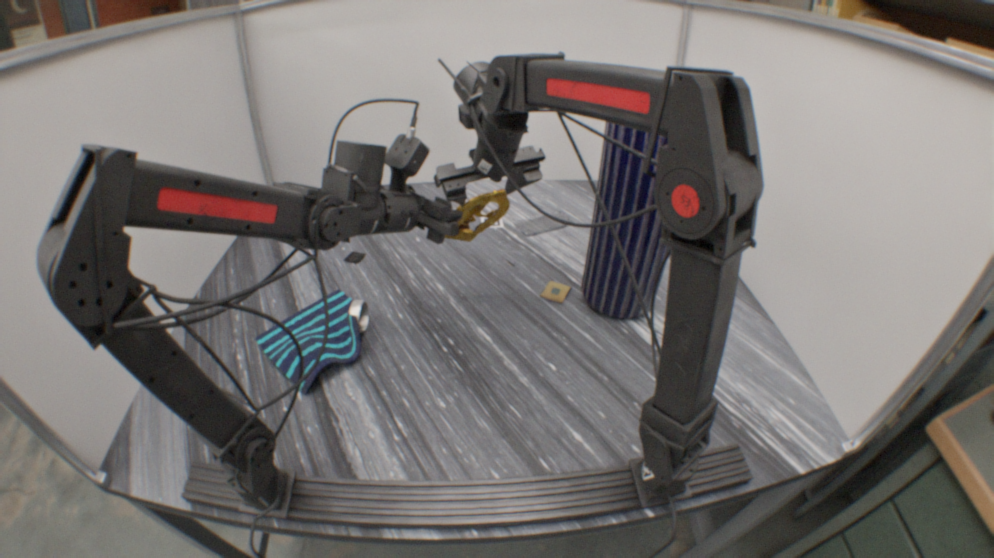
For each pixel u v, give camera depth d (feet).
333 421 1.796
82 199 0.537
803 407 1.807
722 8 2.483
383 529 1.395
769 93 2.191
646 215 1.935
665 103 0.884
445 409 1.890
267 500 1.280
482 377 2.054
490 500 1.474
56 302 0.503
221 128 2.756
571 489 1.500
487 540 1.424
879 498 1.590
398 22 2.956
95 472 1.253
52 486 2.863
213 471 1.437
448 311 2.446
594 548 3.331
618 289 2.243
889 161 1.339
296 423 1.765
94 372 1.435
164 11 11.992
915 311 1.237
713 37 2.702
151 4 11.046
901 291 1.325
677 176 0.879
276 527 1.339
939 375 1.840
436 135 3.620
